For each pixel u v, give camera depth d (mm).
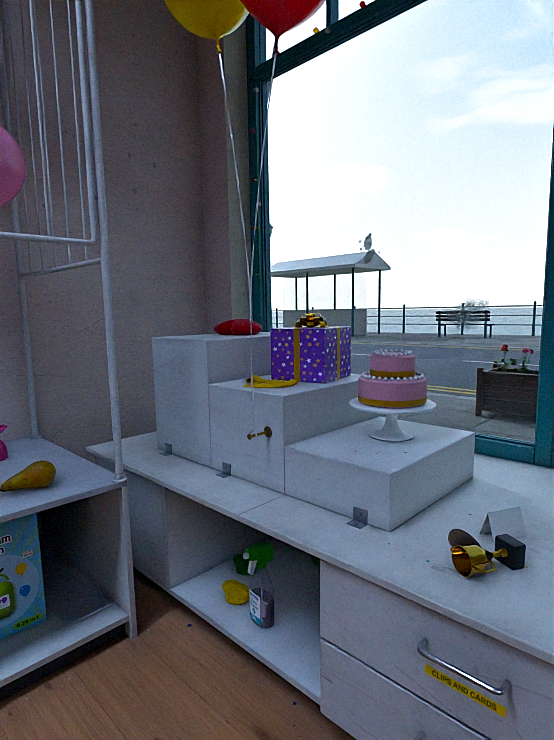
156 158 2121
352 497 1119
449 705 816
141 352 2150
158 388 1692
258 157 2216
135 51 2006
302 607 1409
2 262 1713
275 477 1303
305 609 1399
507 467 1470
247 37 2166
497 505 1189
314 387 1370
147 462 1587
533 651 693
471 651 776
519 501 1211
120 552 1380
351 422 1487
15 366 1775
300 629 1311
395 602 873
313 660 1194
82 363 1958
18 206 1735
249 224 2290
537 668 703
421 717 860
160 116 2117
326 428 1395
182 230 2252
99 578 1516
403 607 861
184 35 2169
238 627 1324
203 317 2385
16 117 1705
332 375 1481
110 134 1960
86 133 1180
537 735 714
